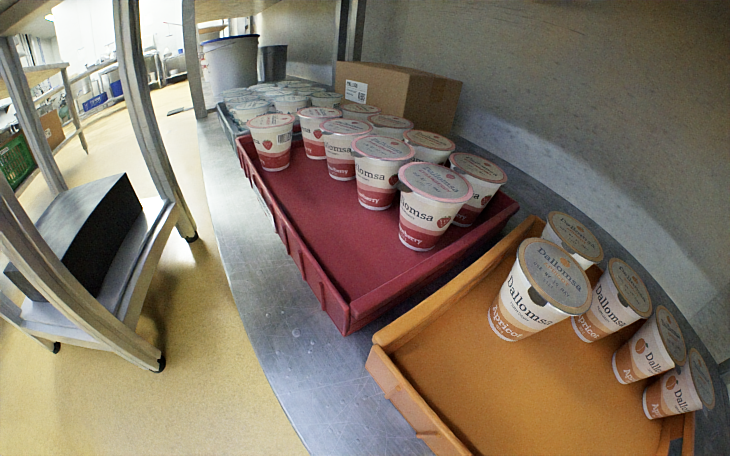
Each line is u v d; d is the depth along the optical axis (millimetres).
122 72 220
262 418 295
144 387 273
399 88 437
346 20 718
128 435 195
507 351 175
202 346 362
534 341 181
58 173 276
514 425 128
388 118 350
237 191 315
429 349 176
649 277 263
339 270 227
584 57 285
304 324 188
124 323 239
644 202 293
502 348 177
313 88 514
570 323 195
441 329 190
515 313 156
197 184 734
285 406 139
